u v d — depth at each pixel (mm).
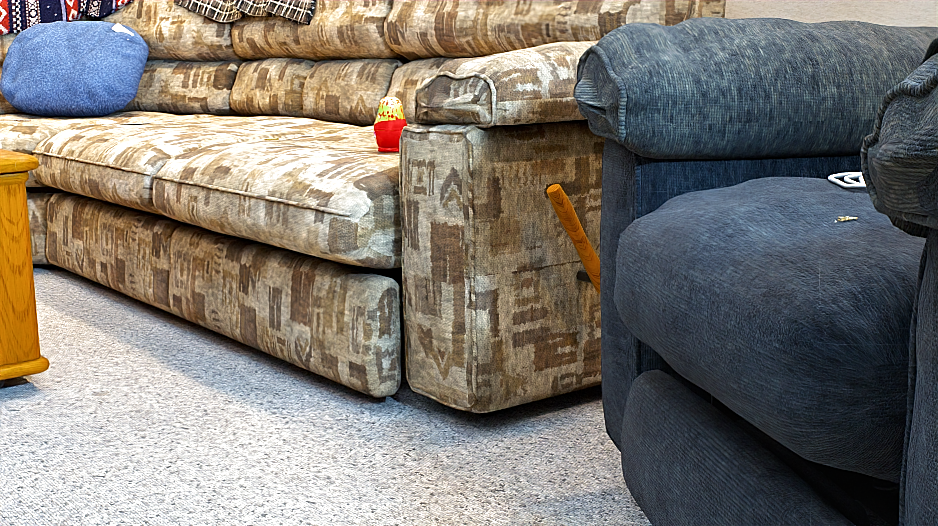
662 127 1518
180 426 2143
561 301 2122
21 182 2291
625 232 1464
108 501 1793
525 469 1895
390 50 3187
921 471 881
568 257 2118
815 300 1001
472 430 2090
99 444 2052
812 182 1424
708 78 1523
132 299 3226
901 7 2502
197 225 2642
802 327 994
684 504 1290
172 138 2979
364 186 2155
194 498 1800
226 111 3938
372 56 3267
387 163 2250
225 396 2321
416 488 1825
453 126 2019
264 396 2316
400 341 2213
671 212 1393
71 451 2019
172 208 2707
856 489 1685
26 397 2337
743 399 1073
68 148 3283
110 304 3169
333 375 2285
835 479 1688
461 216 2003
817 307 995
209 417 2192
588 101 1593
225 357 2610
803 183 1420
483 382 2044
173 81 4003
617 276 1450
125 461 1966
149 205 2855
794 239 1127
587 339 2172
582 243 2048
